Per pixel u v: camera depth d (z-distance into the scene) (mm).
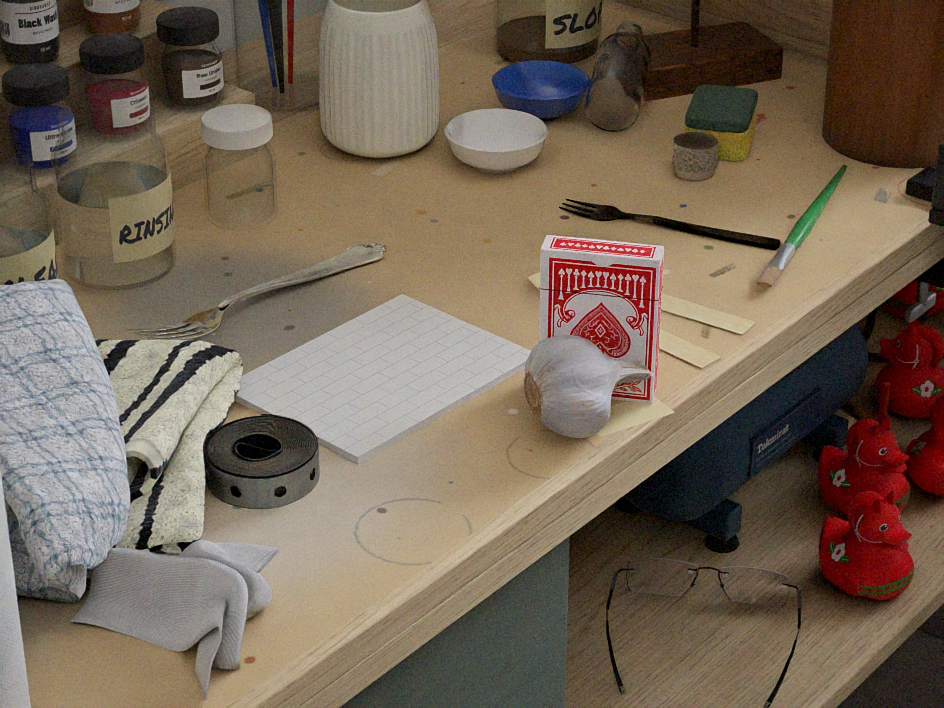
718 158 1485
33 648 1009
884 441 1845
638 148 1503
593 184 1452
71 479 1024
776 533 1864
